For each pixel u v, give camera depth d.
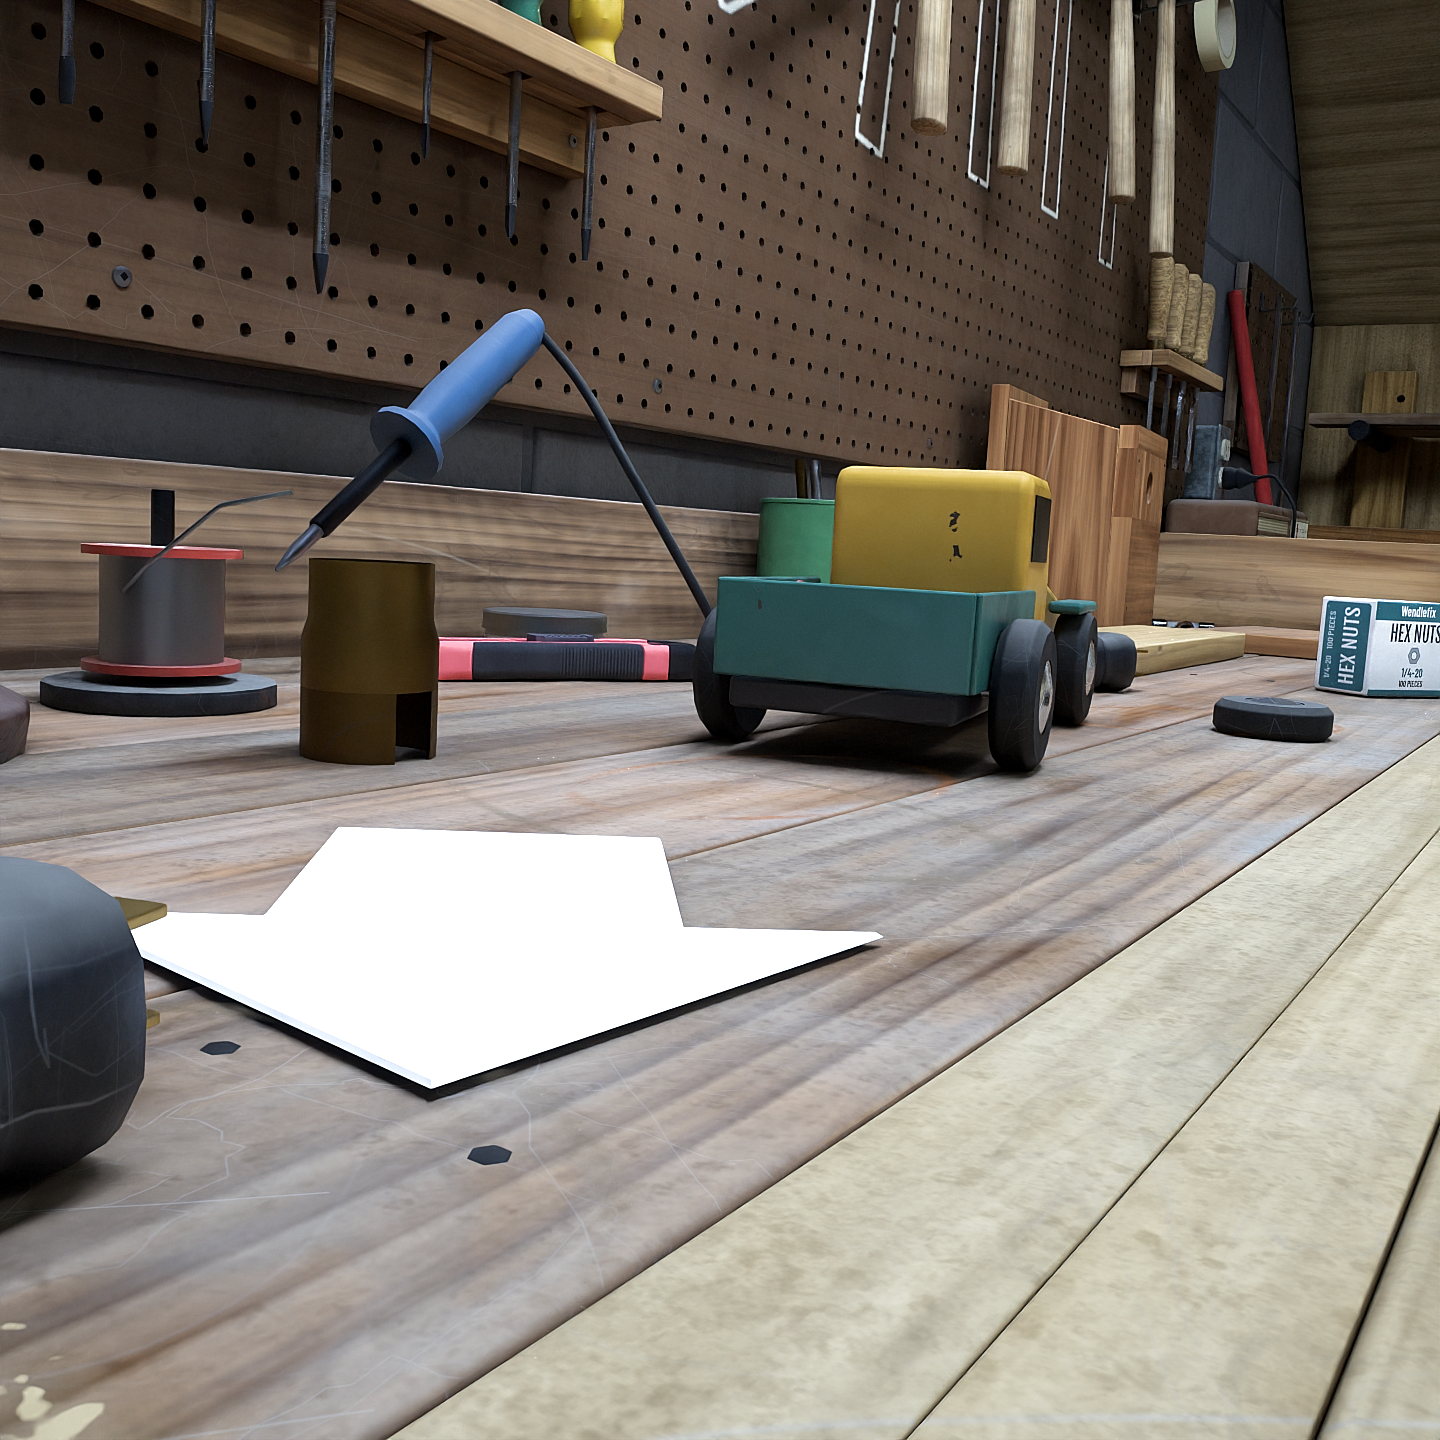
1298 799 0.412
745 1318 0.118
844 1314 0.120
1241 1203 0.145
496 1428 0.101
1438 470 2.481
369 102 0.669
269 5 0.599
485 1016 0.182
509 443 0.824
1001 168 1.222
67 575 0.580
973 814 0.359
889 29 1.086
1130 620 1.248
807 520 0.945
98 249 0.567
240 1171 0.140
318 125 0.612
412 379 0.719
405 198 0.700
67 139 0.550
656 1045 0.182
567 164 0.771
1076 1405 0.108
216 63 0.601
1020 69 1.206
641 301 0.868
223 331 0.622
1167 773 0.450
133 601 0.464
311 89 0.644
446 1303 0.118
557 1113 0.159
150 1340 0.109
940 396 1.235
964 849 0.315
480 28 0.651
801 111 0.994
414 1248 0.127
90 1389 0.103
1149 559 1.297
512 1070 0.171
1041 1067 0.181
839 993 0.208
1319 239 2.438
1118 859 0.313
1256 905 0.276
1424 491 2.497
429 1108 0.158
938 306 1.212
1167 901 0.276
